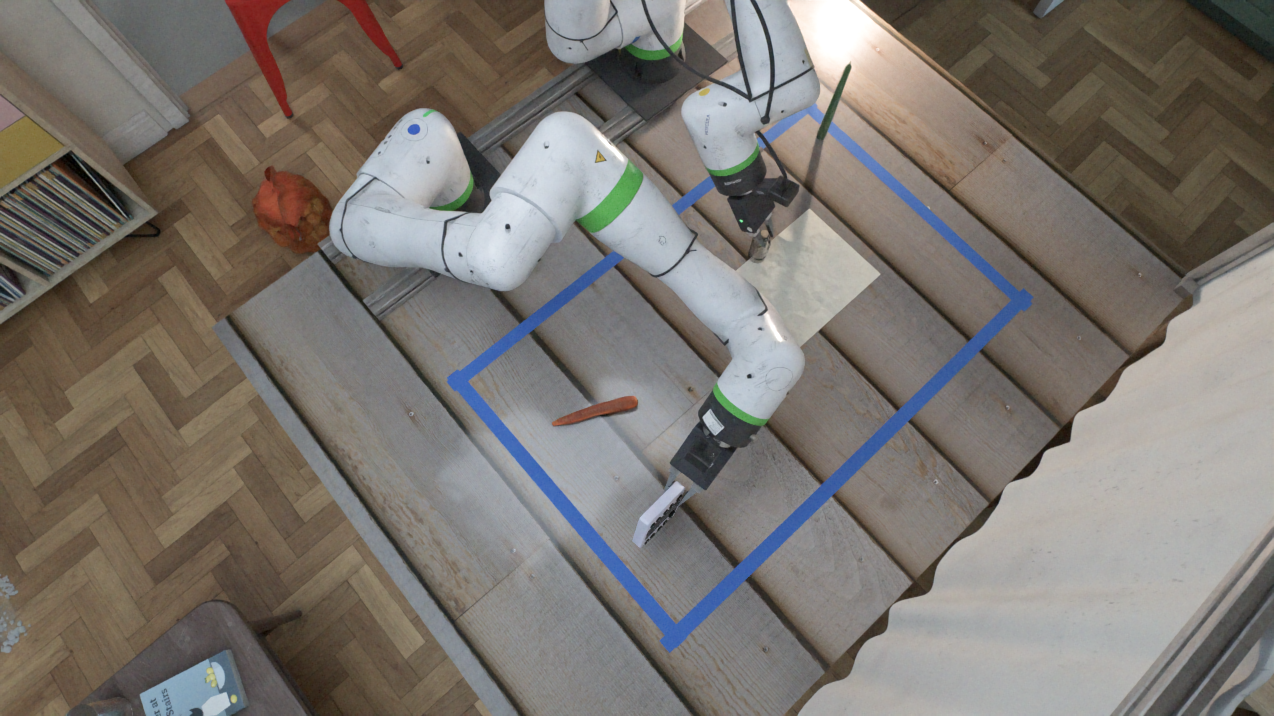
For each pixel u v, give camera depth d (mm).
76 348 2237
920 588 2004
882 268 1527
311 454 1402
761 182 1320
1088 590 834
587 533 1353
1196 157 2452
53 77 2096
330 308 1500
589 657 1284
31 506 2080
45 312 2277
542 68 2573
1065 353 1465
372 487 1381
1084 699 647
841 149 1621
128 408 2175
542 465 1395
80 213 2077
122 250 2347
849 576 1327
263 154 2462
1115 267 1527
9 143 1770
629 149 1622
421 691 1922
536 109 1614
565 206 1019
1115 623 700
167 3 2679
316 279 1522
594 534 1352
